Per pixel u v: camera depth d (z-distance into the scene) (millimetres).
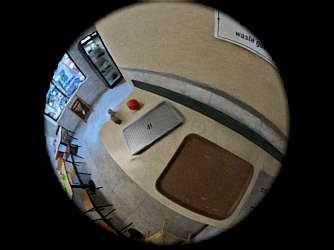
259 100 181
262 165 242
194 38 171
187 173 329
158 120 470
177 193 294
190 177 318
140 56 356
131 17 148
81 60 1269
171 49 250
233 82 217
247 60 126
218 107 363
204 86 311
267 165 227
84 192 684
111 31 231
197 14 93
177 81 391
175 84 418
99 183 1155
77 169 1341
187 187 300
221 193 251
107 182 1162
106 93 2387
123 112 554
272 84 105
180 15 114
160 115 482
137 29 205
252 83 165
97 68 1539
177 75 351
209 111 390
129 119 517
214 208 222
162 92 502
